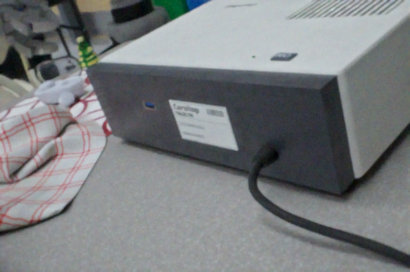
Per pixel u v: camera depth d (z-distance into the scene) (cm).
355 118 32.3
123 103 48.1
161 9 104.7
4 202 44.9
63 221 42.7
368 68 32.6
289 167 35.4
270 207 31.8
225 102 36.7
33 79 205.0
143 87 43.8
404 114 37.7
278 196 36.8
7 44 192.6
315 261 29.8
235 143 38.5
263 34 42.3
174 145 45.4
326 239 31.2
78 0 459.8
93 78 49.8
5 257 40.3
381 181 34.8
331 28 38.4
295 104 31.6
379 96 34.3
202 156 43.0
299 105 31.4
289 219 31.0
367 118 33.5
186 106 40.5
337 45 34.7
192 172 43.7
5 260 39.9
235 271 31.0
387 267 27.8
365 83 32.6
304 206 34.8
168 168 45.7
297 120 32.3
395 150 37.7
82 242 38.9
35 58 295.5
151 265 33.9
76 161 52.8
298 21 42.6
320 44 35.9
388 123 35.9
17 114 74.7
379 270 27.8
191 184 41.9
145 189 43.5
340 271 28.5
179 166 45.4
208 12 56.2
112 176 47.5
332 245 30.6
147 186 43.8
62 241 39.9
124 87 46.3
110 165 49.8
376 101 34.1
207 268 32.0
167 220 38.2
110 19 438.2
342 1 44.1
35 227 43.2
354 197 34.1
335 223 32.3
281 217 31.3
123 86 46.3
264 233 33.5
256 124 35.5
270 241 32.6
